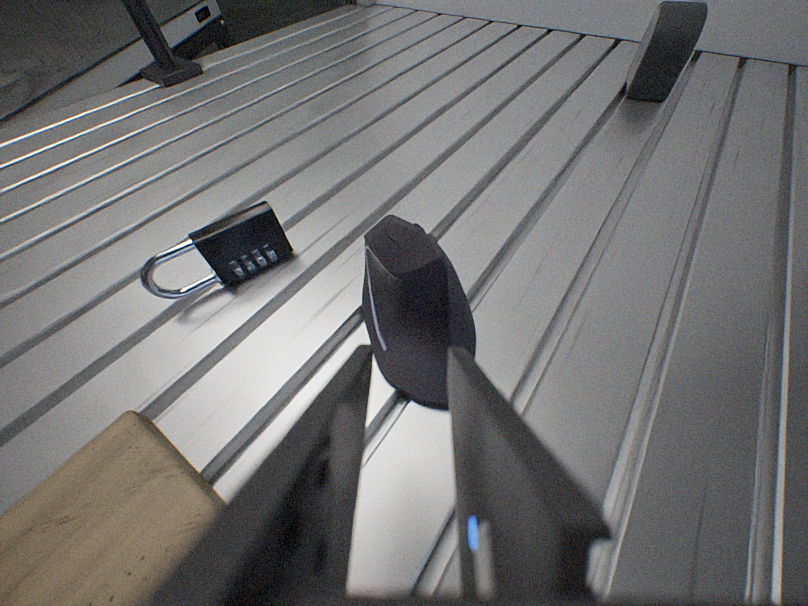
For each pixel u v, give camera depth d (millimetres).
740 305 204
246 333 214
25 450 167
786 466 151
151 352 199
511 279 223
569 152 315
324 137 349
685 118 347
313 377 185
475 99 392
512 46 496
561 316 218
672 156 305
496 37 524
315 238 255
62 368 194
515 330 199
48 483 142
